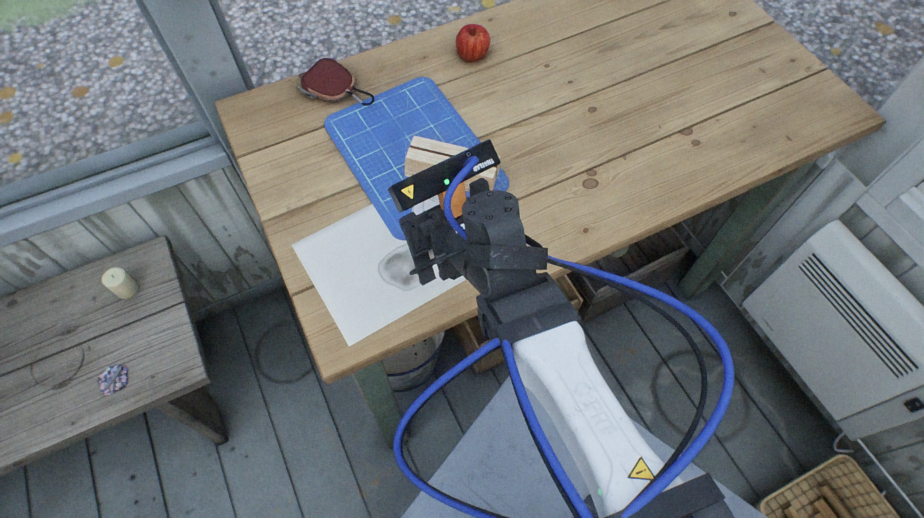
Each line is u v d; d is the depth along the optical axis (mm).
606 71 1122
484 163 648
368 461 1505
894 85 2123
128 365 1163
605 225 956
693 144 1036
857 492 1393
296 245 938
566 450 869
